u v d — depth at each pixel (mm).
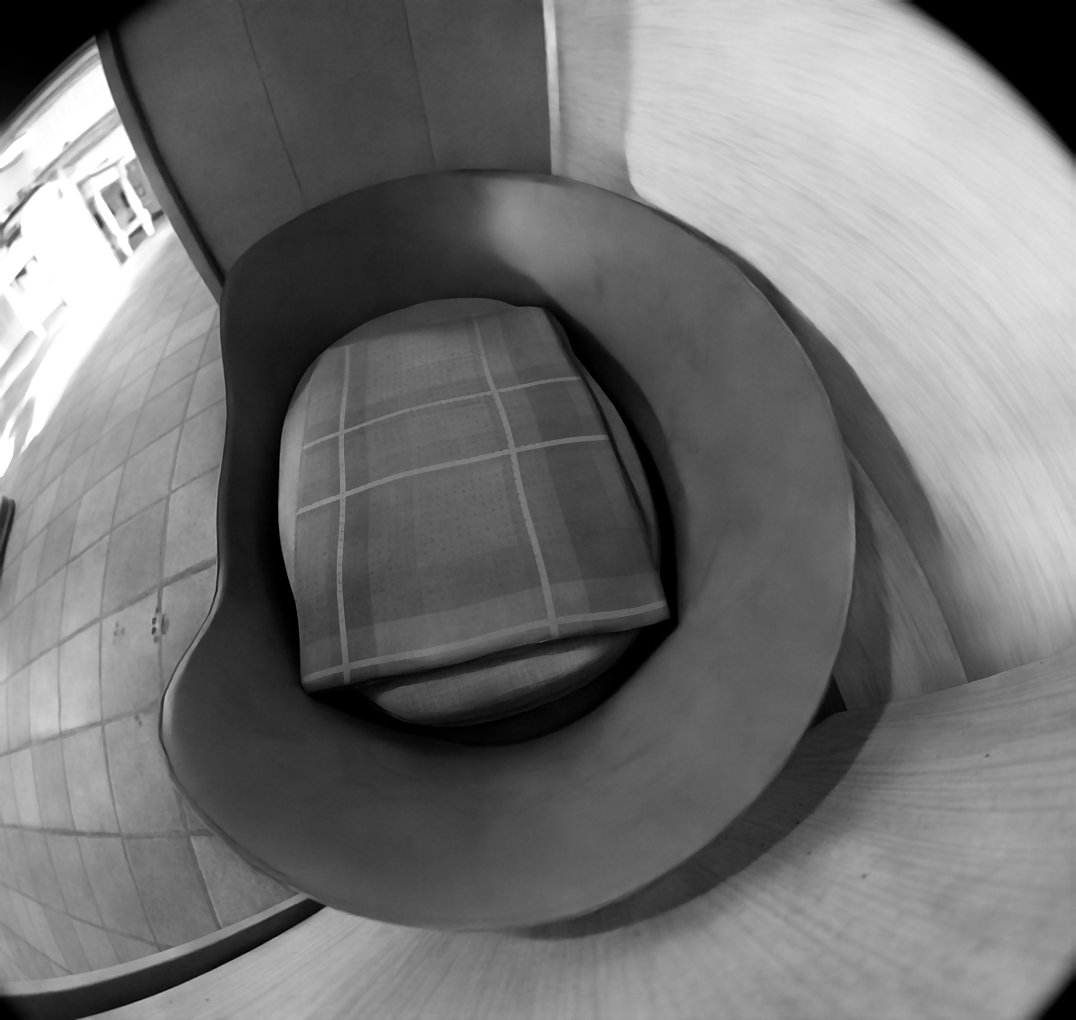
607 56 221
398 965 144
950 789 96
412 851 150
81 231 926
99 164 796
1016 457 124
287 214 396
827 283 216
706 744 159
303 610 325
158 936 246
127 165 1342
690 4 92
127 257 1519
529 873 128
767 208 223
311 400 419
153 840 304
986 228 71
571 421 373
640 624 302
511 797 213
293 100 238
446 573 325
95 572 454
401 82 271
